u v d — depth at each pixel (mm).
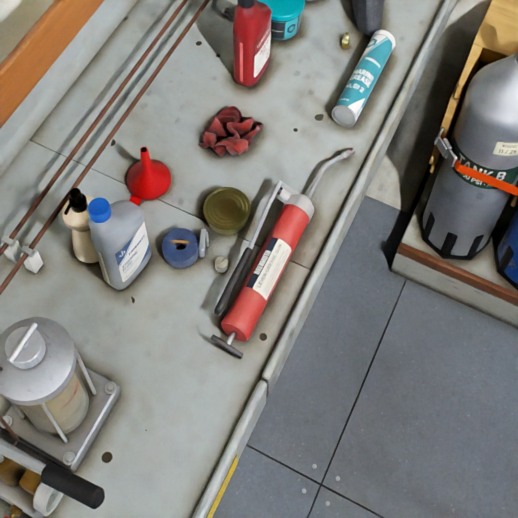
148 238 1430
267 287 1326
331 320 2011
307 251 1416
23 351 1032
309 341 1980
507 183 1664
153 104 1594
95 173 1505
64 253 1413
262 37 1537
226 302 1310
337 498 1781
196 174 1504
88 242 1348
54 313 1351
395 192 2188
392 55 1666
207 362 1305
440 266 1950
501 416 1881
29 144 1540
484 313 2016
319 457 1829
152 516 1178
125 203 1282
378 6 1614
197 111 1585
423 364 1949
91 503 898
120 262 1300
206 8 1737
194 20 1644
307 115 1580
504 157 1630
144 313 1352
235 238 1430
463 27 1899
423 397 1905
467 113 1620
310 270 1396
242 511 1766
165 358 1309
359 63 1593
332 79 1630
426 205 1997
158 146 1539
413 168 2172
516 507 1772
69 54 1595
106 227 1213
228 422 1253
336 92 1612
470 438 1853
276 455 1831
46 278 1386
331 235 1414
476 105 1582
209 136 1520
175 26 1708
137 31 1700
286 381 1925
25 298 1366
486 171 1677
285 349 1311
